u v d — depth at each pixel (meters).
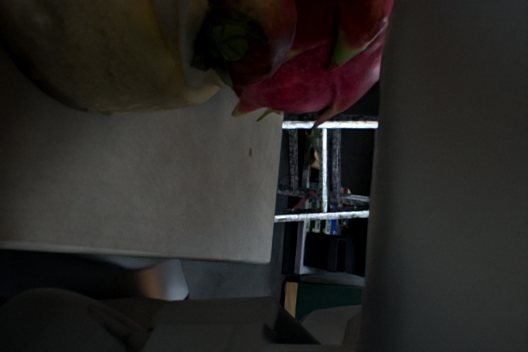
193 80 0.137
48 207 0.138
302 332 0.073
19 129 0.126
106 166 0.162
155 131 0.191
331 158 3.919
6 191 0.123
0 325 0.090
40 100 0.133
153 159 0.191
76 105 0.141
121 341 0.076
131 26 0.117
